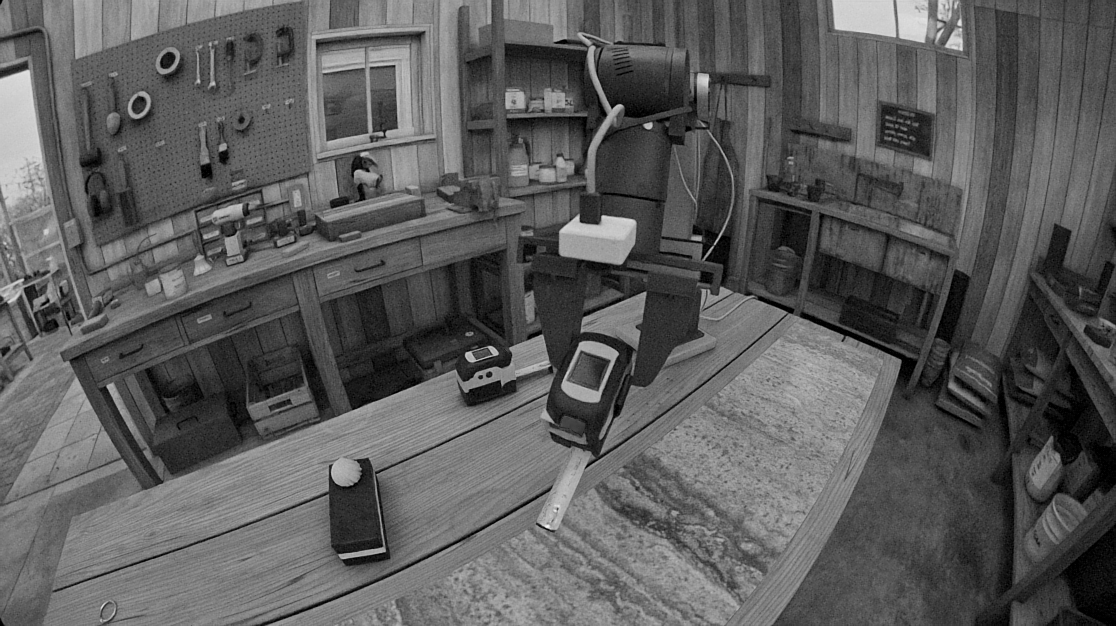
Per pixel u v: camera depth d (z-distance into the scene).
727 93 2.614
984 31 0.969
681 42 2.715
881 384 0.567
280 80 1.282
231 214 1.059
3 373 1.469
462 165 2.062
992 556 0.713
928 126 1.549
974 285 1.583
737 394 0.584
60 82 0.535
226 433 1.190
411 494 0.430
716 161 2.819
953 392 1.446
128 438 0.811
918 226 1.735
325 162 1.595
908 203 1.823
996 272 1.428
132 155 0.914
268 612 0.253
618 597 0.316
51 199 0.667
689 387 0.609
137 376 1.117
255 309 1.089
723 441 0.498
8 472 0.713
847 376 0.598
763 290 2.399
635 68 0.244
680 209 0.594
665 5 2.516
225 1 0.940
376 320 2.038
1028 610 0.379
